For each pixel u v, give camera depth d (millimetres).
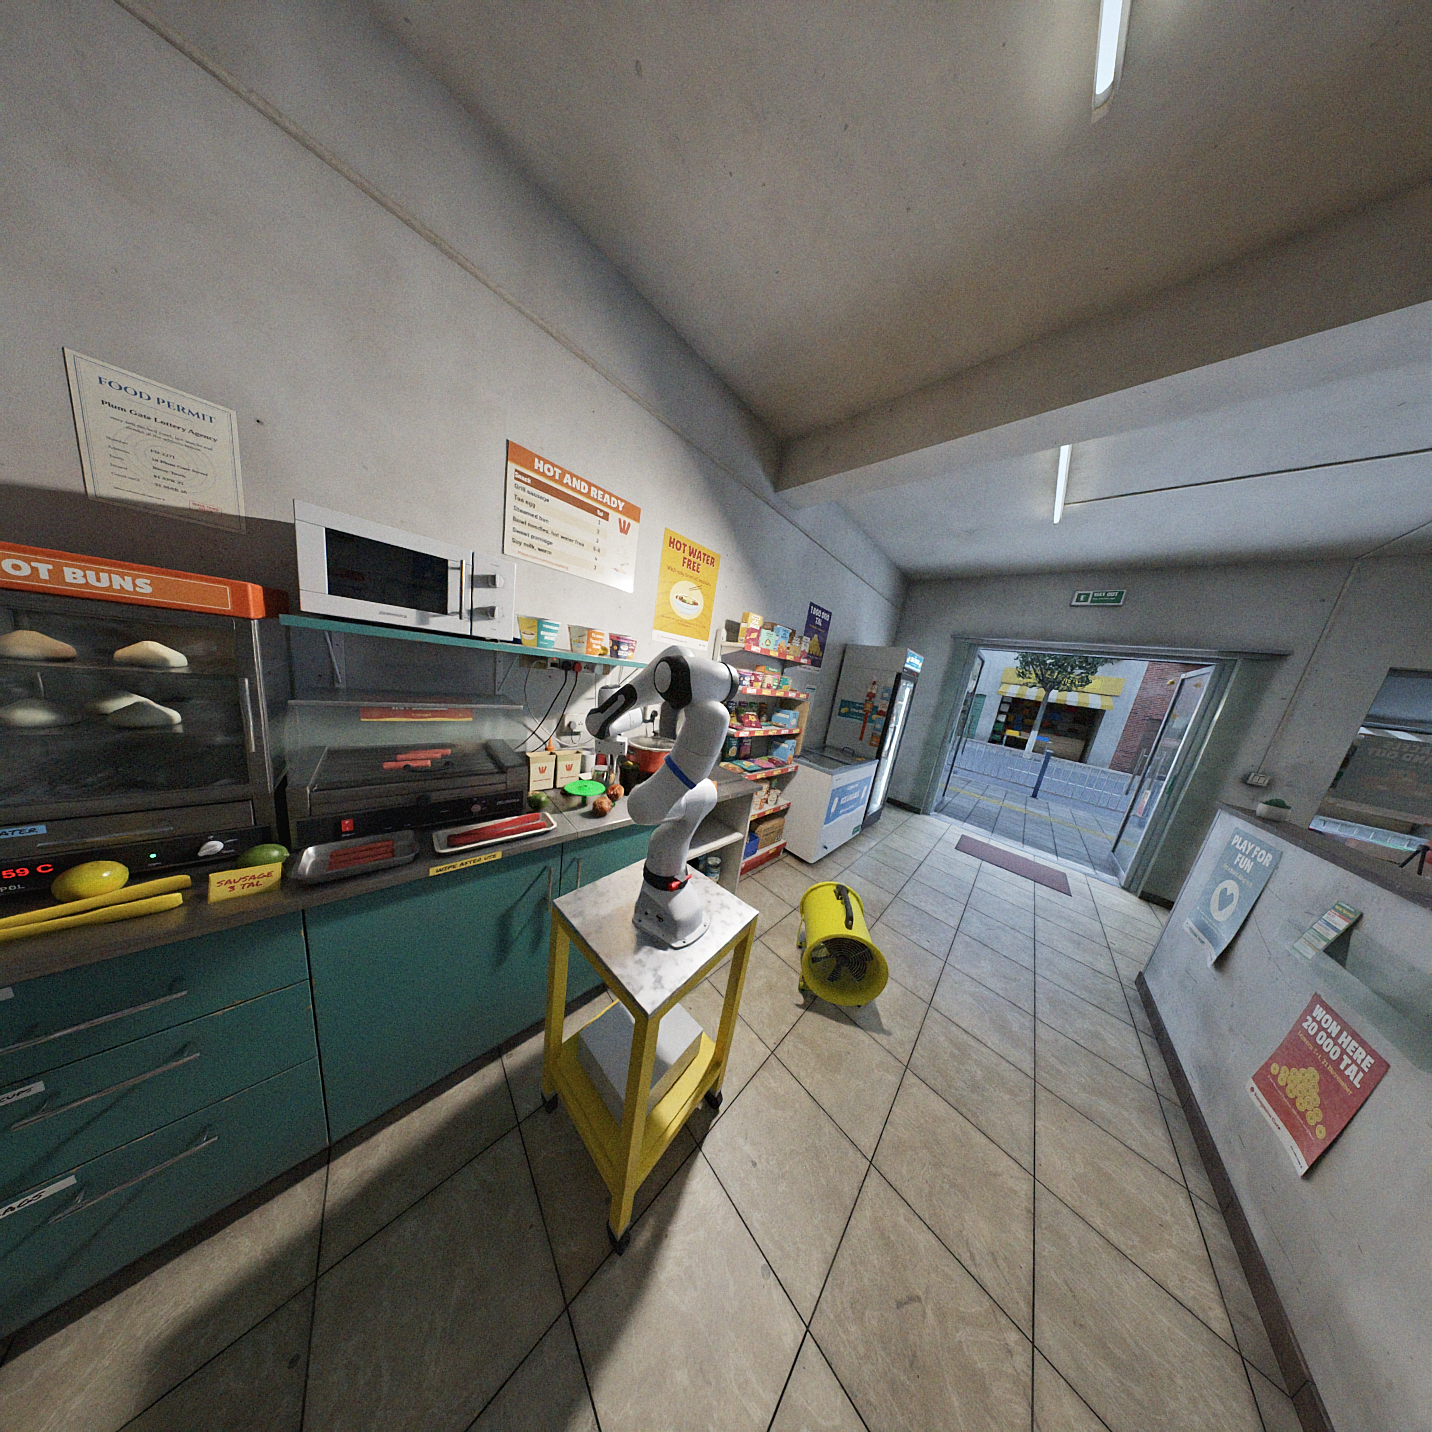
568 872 1130
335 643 1008
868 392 1652
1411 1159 686
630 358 1393
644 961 753
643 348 1418
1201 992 1426
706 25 745
